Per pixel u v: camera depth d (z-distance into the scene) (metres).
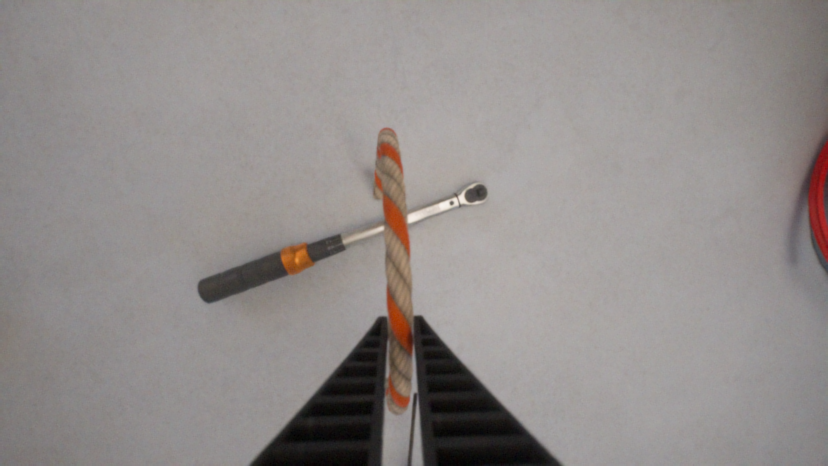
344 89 0.325
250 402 0.343
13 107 0.294
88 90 0.299
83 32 0.295
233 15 0.308
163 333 0.327
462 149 0.344
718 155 0.380
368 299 0.347
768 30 0.373
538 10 0.340
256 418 0.345
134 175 0.310
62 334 0.316
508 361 0.373
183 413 0.336
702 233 0.387
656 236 0.380
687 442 0.412
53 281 0.311
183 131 0.312
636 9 0.352
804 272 0.409
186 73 0.308
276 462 0.081
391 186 0.149
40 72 0.294
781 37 0.375
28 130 0.297
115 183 0.309
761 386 0.417
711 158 0.379
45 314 0.312
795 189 0.396
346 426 0.088
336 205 0.335
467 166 0.347
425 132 0.338
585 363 0.385
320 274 0.339
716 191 0.384
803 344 0.418
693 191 0.380
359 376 0.113
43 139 0.299
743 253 0.396
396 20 0.325
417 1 0.326
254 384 0.342
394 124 0.334
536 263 0.366
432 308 0.357
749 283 0.401
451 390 0.106
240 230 0.326
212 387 0.337
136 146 0.308
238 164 0.320
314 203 0.332
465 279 0.358
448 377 0.106
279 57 0.316
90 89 0.300
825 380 0.428
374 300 0.348
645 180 0.372
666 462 0.411
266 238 0.330
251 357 0.339
